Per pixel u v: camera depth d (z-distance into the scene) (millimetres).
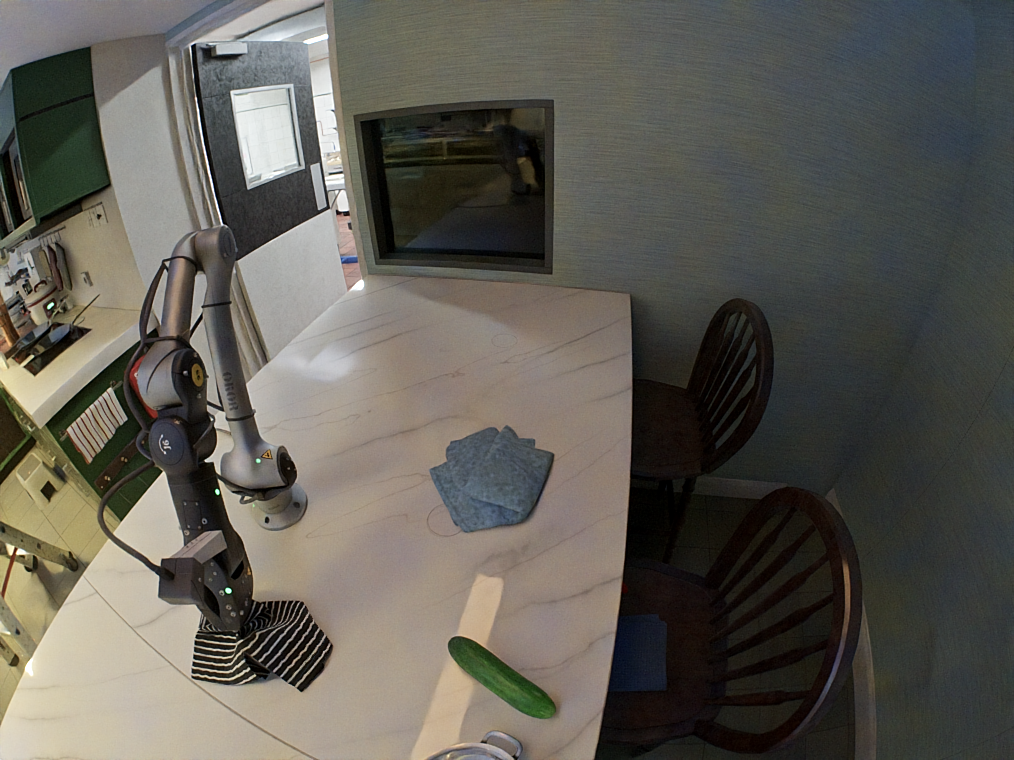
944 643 486
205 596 364
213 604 371
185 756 258
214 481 398
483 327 1111
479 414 831
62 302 1471
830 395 1232
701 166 970
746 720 842
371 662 433
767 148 878
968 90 458
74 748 170
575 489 668
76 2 369
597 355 985
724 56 772
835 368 1169
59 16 367
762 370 815
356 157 1204
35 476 1399
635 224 1123
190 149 1348
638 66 860
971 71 410
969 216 649
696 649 630
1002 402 533
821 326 1108
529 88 970
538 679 416
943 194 700
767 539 596
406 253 1436
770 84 772
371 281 1408
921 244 822
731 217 1024
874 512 1099
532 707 359
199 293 1614
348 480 696
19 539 862
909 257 864
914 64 529
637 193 1069
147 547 534
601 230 1162
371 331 1120
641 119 945
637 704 558
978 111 466
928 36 442
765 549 599
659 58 831
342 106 1105
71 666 292
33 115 585
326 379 945
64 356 1136
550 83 949
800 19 624
